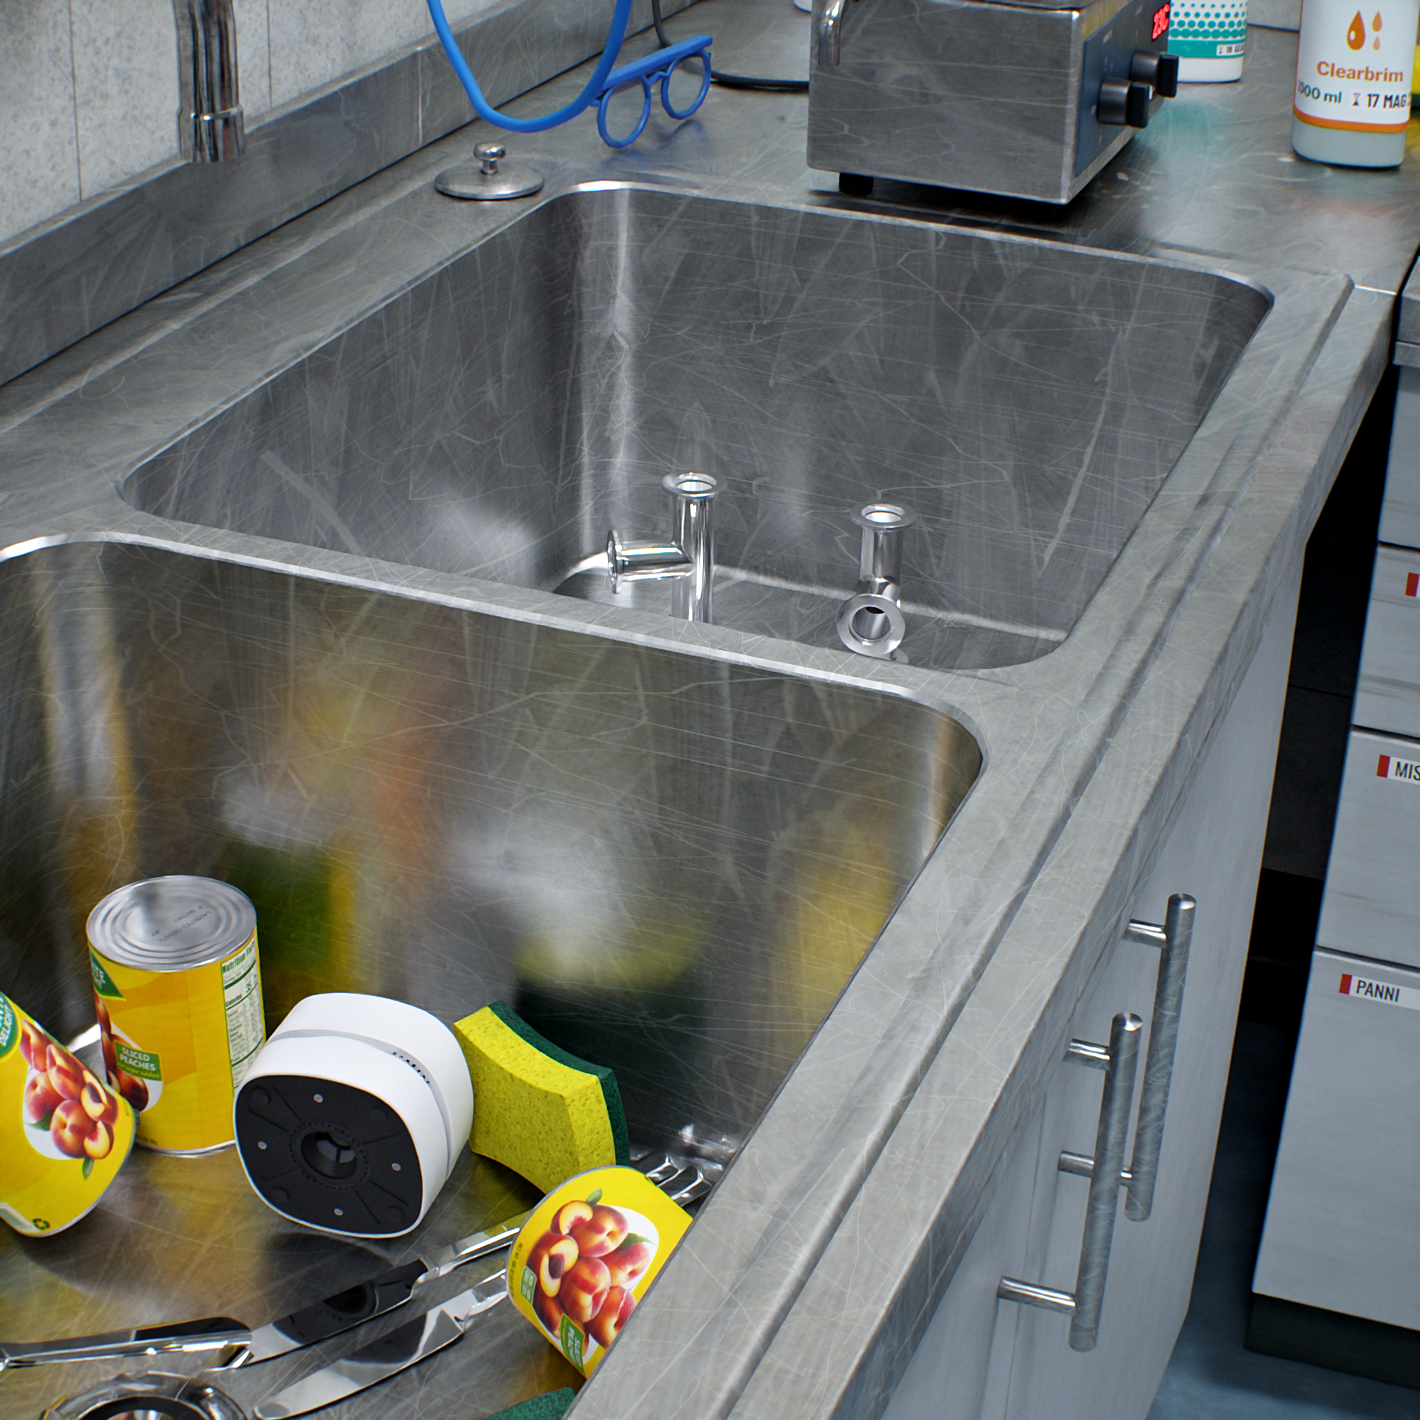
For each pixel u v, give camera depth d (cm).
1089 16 150.0
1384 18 164.1
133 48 136.4
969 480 160.1
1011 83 151.7
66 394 128.0
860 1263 72.1
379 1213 109.3
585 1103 108.1
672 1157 115.5
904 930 86.7
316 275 144.1
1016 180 154.4
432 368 147.2
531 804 110.7
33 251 129.5
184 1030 112.0
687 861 108.8
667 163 165.1
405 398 144.8
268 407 131.0
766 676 103.8
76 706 116.6
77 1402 100.5
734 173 163.4
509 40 175.8
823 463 163.4
